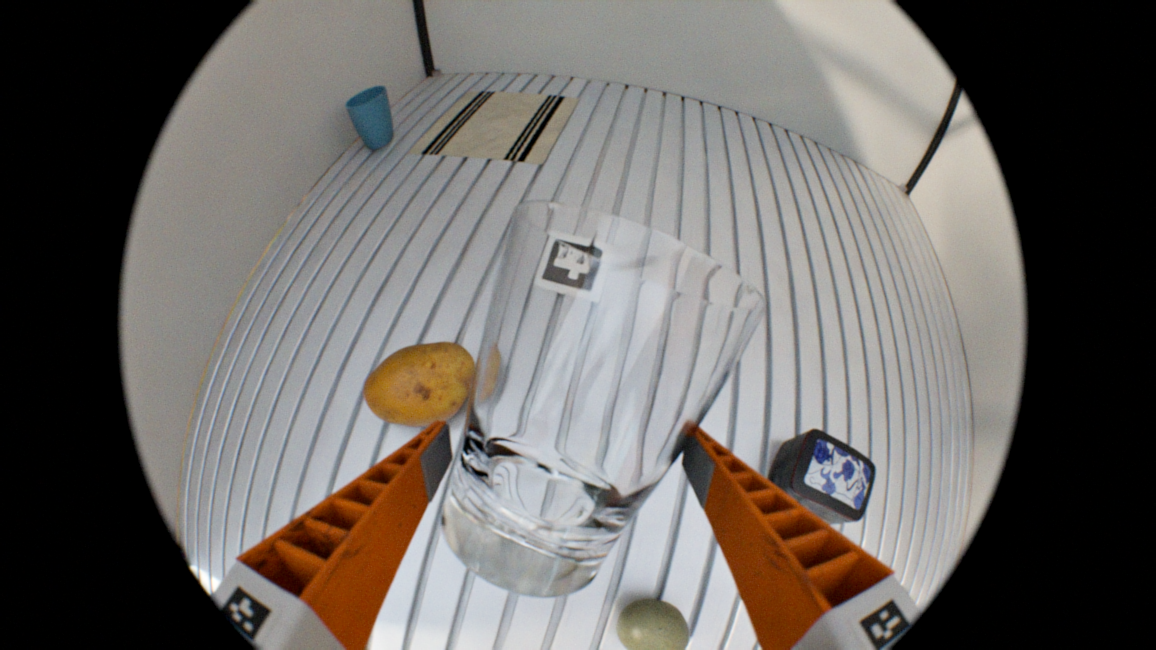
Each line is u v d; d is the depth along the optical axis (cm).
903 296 44.9
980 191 30.9
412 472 8.4
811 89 55.8
